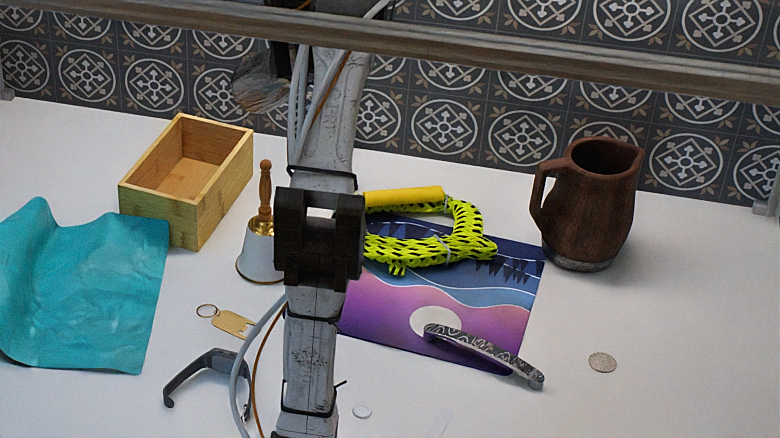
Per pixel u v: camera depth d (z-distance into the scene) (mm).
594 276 1895
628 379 1722
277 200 1283
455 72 2039
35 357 1778
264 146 2191
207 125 2091
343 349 1782
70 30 2216
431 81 2061
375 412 1684
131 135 2228
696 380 1717
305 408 1408
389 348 1781
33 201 1973
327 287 1346
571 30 1938
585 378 1725
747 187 2002
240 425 1438
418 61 2047
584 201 1826
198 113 2238
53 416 1691
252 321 1830
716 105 1938
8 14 2236
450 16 1984
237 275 1916
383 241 1908
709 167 2002
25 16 2228
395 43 981
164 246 1956
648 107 1974
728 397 1691
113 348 1777
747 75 912
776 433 1638
